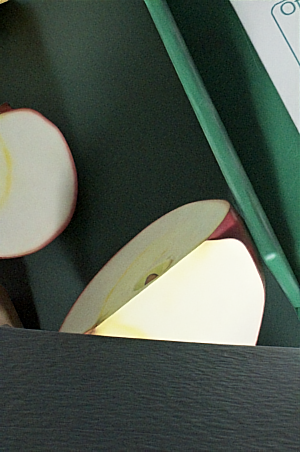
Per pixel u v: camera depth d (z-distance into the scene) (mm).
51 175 317
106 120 336
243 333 267
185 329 268
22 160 311
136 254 291
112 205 324
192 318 267
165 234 285
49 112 341
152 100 337
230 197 319
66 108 340
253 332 267
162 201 322
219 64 333
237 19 339
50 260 320
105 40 348
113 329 271
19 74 348
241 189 266
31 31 354
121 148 332
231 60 333
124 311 268
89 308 288
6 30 356
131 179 327
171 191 323
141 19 349
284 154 318
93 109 339
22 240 302
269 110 324
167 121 333
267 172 316
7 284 319
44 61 349
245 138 322
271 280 307
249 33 333
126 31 348
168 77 339
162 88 338
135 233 320
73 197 320
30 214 307
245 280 261
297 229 308
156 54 343
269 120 323
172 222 288
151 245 287
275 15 334
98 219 323
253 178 316
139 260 285
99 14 353
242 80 330
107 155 331
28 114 318
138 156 330
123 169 329
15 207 304
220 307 265
